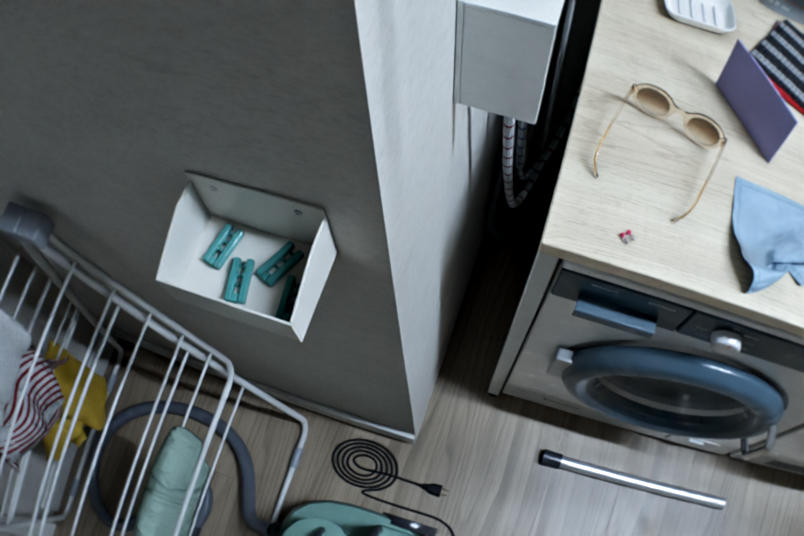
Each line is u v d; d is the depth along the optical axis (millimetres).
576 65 1508
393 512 1588
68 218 841
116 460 1635
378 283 670
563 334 1146
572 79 1560
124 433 1660
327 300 781
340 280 700
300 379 1362
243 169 525
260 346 1180
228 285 602
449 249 1070
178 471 1145
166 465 1124
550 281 1019
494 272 1793
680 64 913
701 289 792
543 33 540
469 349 1724
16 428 973
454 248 1145
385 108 428
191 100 445
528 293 1010
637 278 818
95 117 516
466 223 1227
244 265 609
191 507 1255
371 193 494
